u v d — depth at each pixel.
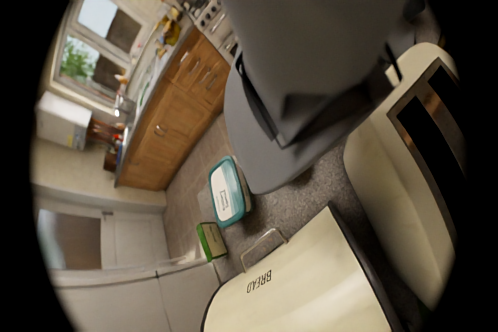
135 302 0.702
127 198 1.703
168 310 0.852
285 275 0.197
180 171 2.190
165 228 2.194
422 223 0.072
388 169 0.101
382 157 0.106
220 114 1.900
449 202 0.074
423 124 0.089
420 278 0.078
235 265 0.371
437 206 0.065
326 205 0.282
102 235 1.317
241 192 0.326
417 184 0.080
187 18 1.087
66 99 0.987
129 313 0.628
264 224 0.350
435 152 0.083
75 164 1.187
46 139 0.872
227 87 0.111
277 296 0.181
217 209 0.356
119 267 0.762
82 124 1.127
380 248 0.206
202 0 1.066
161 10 1.133
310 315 0.135
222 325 0.210
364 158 0.141
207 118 1.874
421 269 0.075
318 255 0.176
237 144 0.126
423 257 0.071
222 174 0.368
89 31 0.858
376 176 0.125
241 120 0.106
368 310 0.096
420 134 0.099
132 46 1.275
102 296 0.546
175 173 2.245
